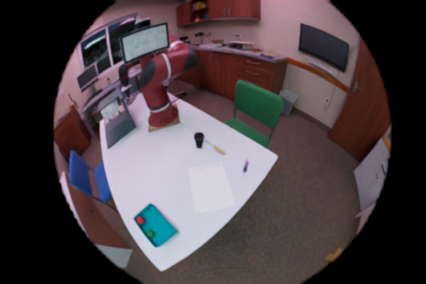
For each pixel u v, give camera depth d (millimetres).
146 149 587
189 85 2738
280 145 1505
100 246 220
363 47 380
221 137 641
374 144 764
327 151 1377
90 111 1508
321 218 773
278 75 1476
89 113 1446
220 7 1291
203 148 594
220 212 391
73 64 636
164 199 415
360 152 1062
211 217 377
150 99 573
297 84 1664
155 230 315
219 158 555
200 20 1757
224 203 414
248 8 1089
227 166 527
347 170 1091
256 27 1482
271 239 755
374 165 586
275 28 1301
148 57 453
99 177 665
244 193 441
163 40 459
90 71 965
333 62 972
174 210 387
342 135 1302
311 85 1492
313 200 951
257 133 1023
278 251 646
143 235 287
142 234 289
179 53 487
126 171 485
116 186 417
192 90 2545
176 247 280
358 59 563
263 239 768
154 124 681
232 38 1905
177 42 543
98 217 582
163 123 684
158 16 1595
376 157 570
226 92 2064
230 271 546
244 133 1026
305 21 895
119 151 568
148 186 447
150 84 491
